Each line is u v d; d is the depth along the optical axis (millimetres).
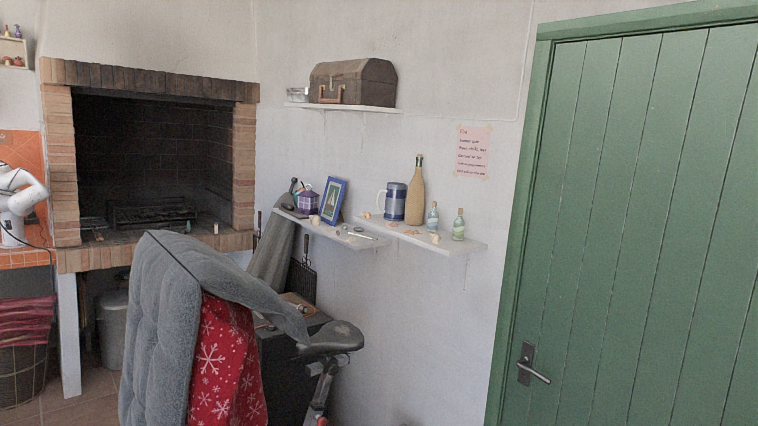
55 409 2585
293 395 2210
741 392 1038
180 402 1210
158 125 3272
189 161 3453
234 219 3165
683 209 1099
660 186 1134
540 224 1401
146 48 2576
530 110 1385
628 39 1171
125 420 1493
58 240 2496
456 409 1738
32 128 2893
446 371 1767
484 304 1594
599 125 1241
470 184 1608
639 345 1199
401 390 1997
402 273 1938
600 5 1219
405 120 1858
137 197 3283
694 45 1062
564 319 1360
